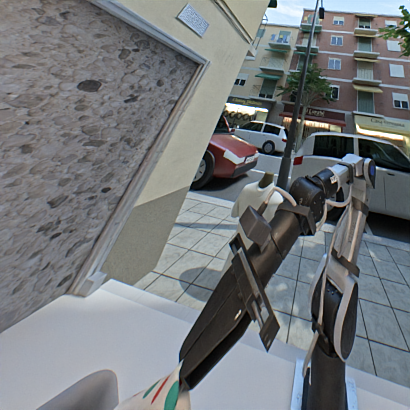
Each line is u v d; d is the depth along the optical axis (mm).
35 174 319
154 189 1250
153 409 151
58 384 257
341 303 294
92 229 410
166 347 317
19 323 316
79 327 324
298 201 307
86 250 403
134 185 478
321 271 347
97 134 401
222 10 1773
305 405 265
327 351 270
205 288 1237
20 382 254
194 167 1631
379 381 321
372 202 2609
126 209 456
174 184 1422
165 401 153
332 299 305
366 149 3350
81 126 373
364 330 1136
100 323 335
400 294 1461
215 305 208
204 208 2285
